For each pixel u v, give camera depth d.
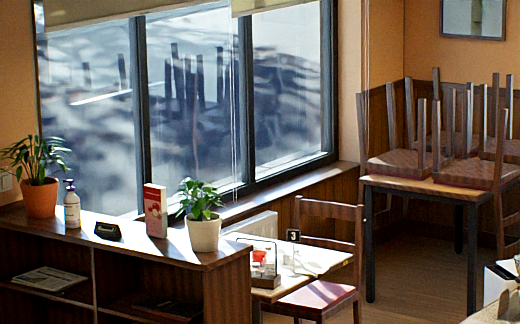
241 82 7.731
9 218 5.893
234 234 6.584
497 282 6.811
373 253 7.698
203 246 5.351
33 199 5.844
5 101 5.942
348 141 8.542
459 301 7.763
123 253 5.450
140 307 5.560
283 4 7.527
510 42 8.343
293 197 7.938
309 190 8.072
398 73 8.785
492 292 6.879
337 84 8.490
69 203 5.687
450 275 8.215
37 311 6.187
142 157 7.036
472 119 8.608
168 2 6.716
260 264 6.088
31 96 6.069
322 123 8.633
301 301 6.452
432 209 8.925
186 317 5.433
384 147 8.750
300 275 5.951
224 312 5.361
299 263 6.077
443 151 8.028
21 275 5.988
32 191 5.827
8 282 5.955
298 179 8.149
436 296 7.853
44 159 6.033
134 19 6.863
